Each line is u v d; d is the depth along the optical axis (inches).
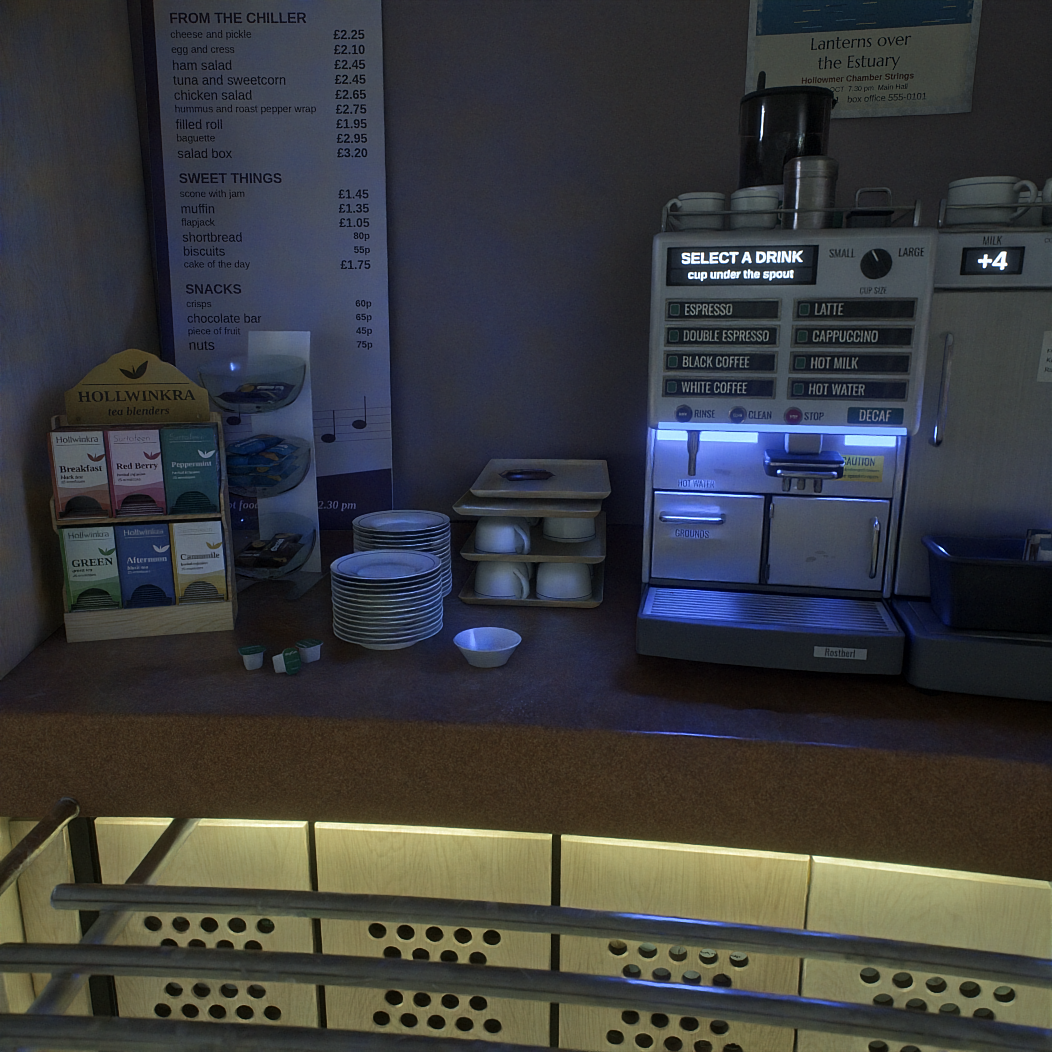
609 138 69.95
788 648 41.21
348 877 44.16
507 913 33.04
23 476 47.25
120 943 45.63
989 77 64.43
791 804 37.74
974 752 36.41
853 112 66.60
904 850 37.31
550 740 38.64
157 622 49.73
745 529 46.16
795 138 47.15
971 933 40.18
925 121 65.97
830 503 44.89
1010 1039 27.30
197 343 72.80
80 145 57.52
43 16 52.04
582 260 72.36
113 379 49.08
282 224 71.22
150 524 48.55
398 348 75.25
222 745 40.00
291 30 68.86
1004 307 41.13
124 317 65.62
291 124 69.98
